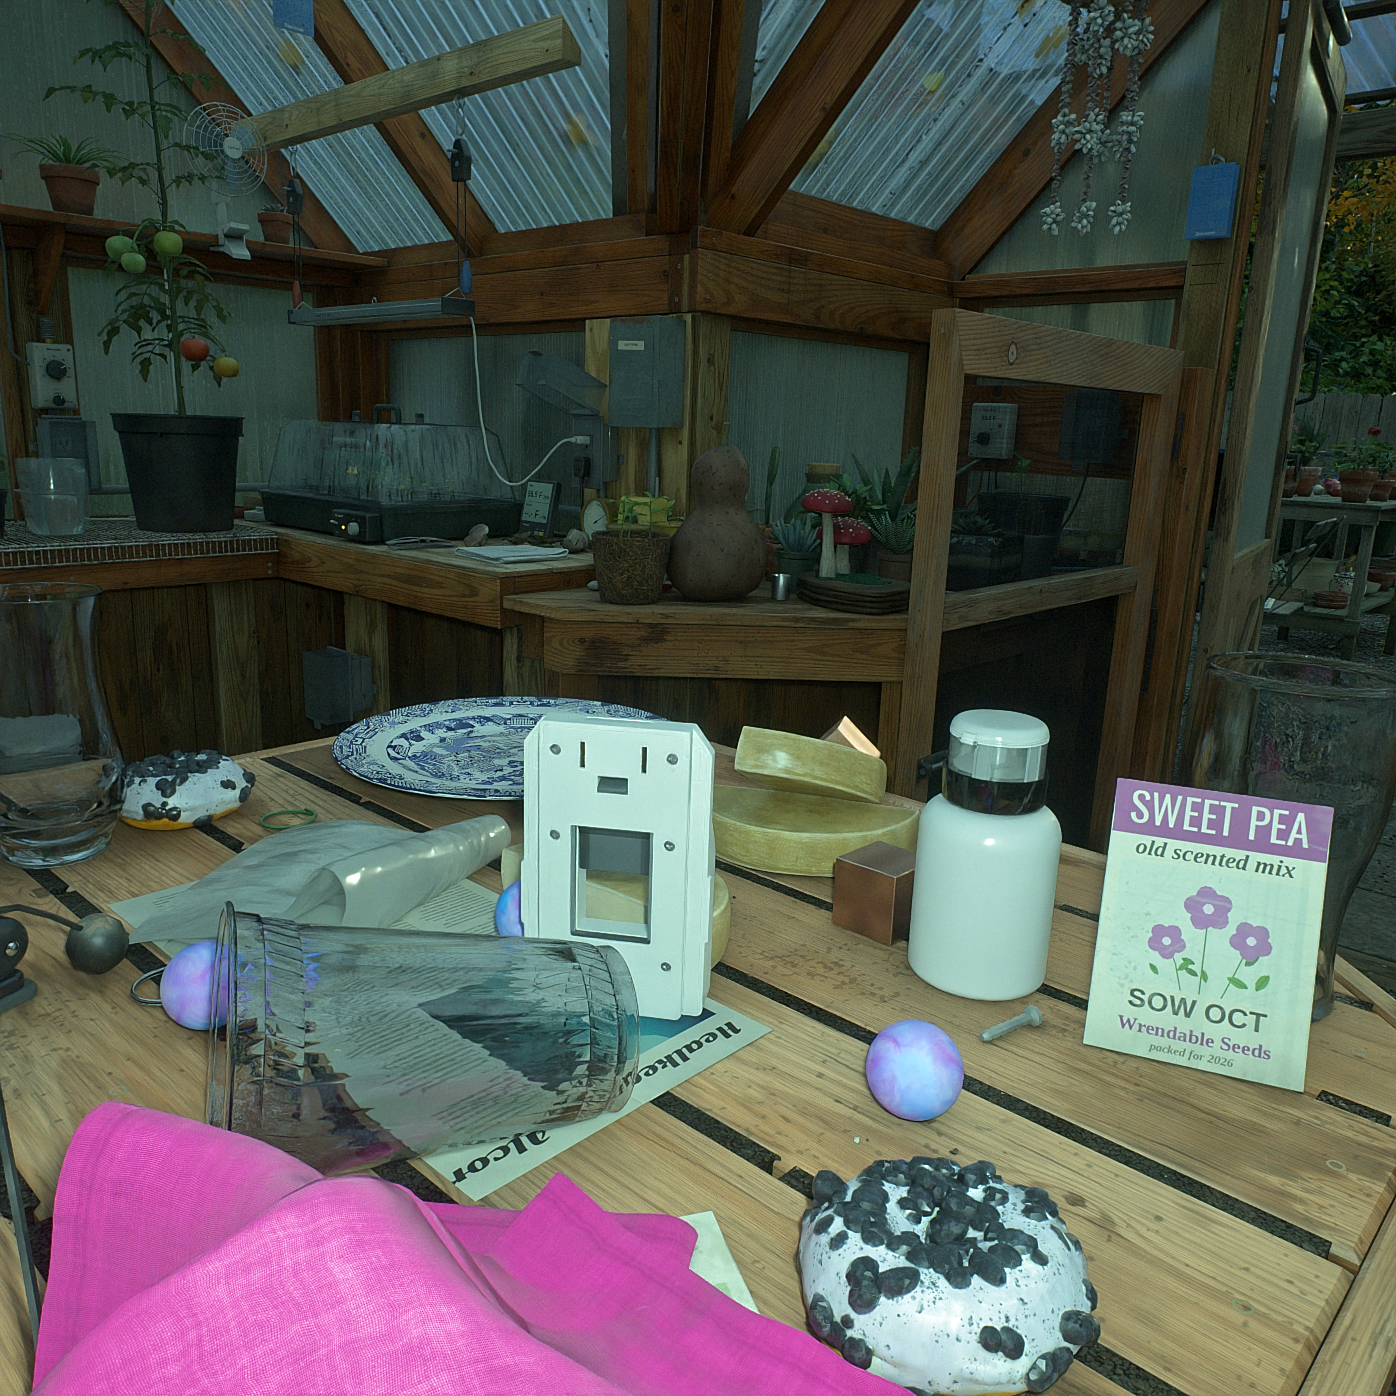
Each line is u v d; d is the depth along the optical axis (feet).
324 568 7.505
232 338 9.142
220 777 2.275
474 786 2.381
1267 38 7.119
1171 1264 1.148
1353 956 7.763
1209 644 8.212
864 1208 1.061
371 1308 0.717
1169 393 7.349
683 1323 1.021
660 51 6.263
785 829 2.087
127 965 1.688
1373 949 7.897
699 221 7.209
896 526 6.665
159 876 2.007
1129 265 8.026
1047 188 8.407
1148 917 1.550
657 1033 1.545
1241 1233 1.197
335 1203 0.770
